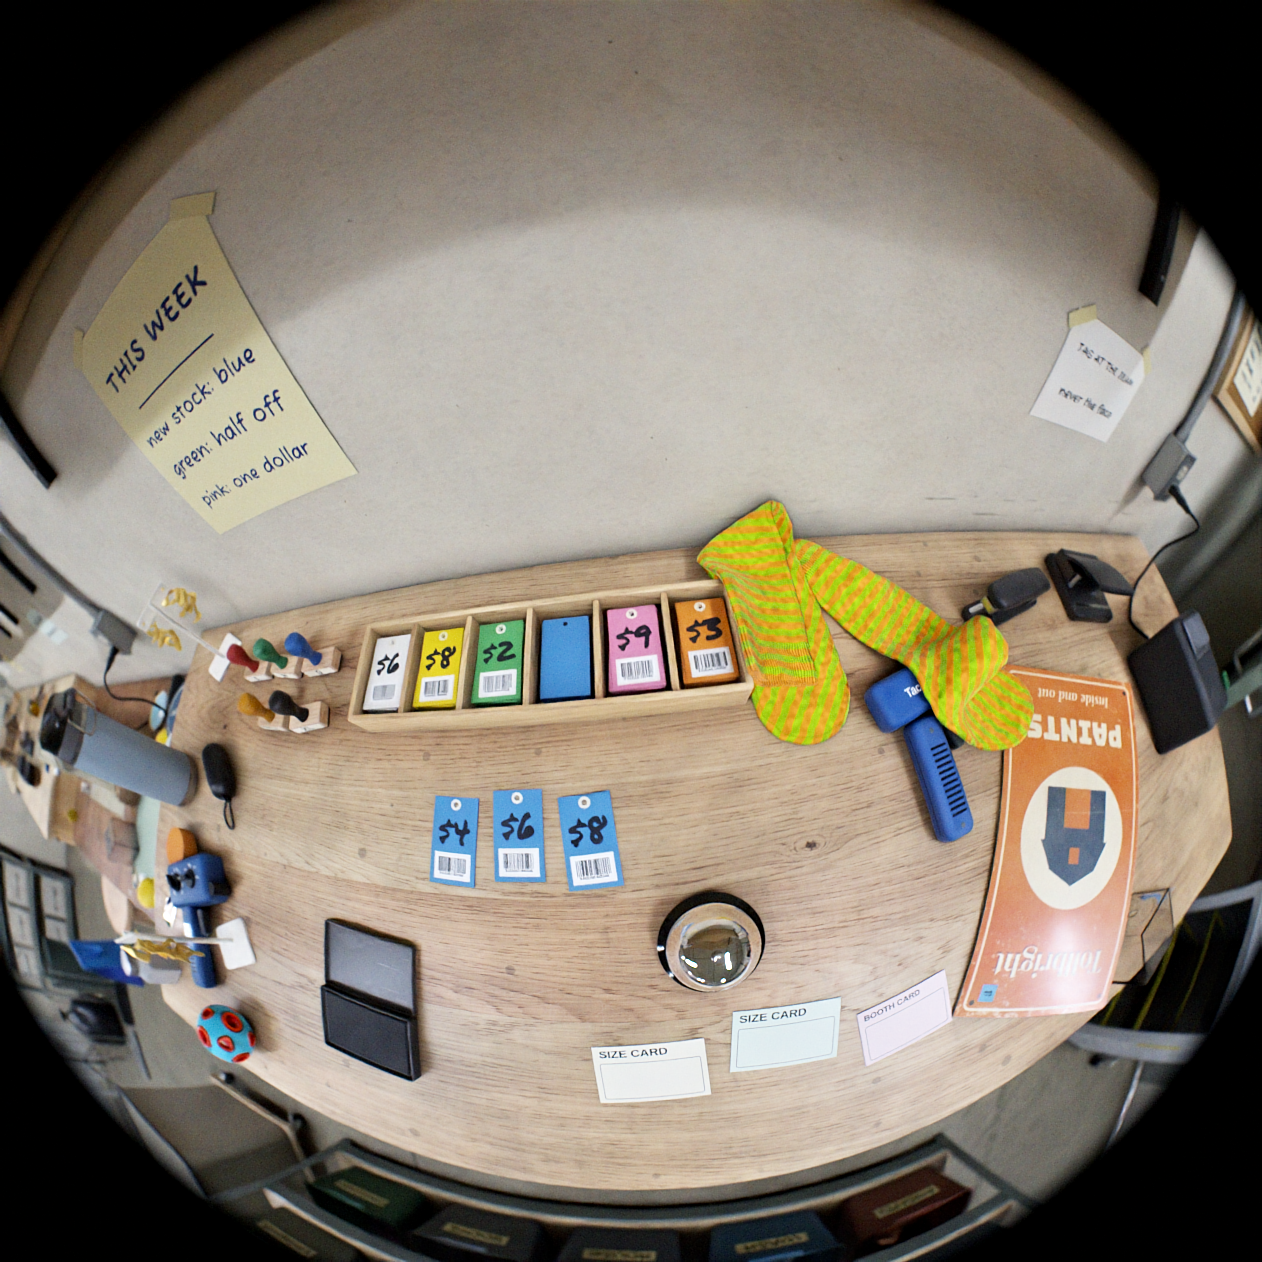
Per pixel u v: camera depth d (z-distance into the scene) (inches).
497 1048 8.95
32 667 19.51
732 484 14.71
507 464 13.19
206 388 7.47
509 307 8.48
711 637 14.25
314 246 5.45
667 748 13.66
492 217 6.23
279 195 3.71
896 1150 16.39
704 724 13.92
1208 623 20.15
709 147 4.91
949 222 5.23
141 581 13.97
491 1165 6.05
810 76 2.63
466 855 12.36
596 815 12.76
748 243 7.15
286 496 12.41
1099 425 9.40
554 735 14.26
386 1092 7.52
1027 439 11.38
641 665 14.01
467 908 11.50
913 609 14.79
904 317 8.34
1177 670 8.04
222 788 12.83
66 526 8.10
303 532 14.30
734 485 14.75
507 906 11.51
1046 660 13.04
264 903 11.28
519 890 11.76
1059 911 7.33
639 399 11.44
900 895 10.19
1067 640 13.25
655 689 13.80
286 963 10.01
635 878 11.71
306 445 10.78
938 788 10.78
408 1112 7.13
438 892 11.79
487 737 14.43
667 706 13.57
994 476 13.54
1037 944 7.16
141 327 4.27
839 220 6.18
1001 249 5.24
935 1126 16.86
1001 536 16.51
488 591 17.61
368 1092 7.38
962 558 16.07
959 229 5.29
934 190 4.53
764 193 5.87
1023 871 8.97
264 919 10.91
